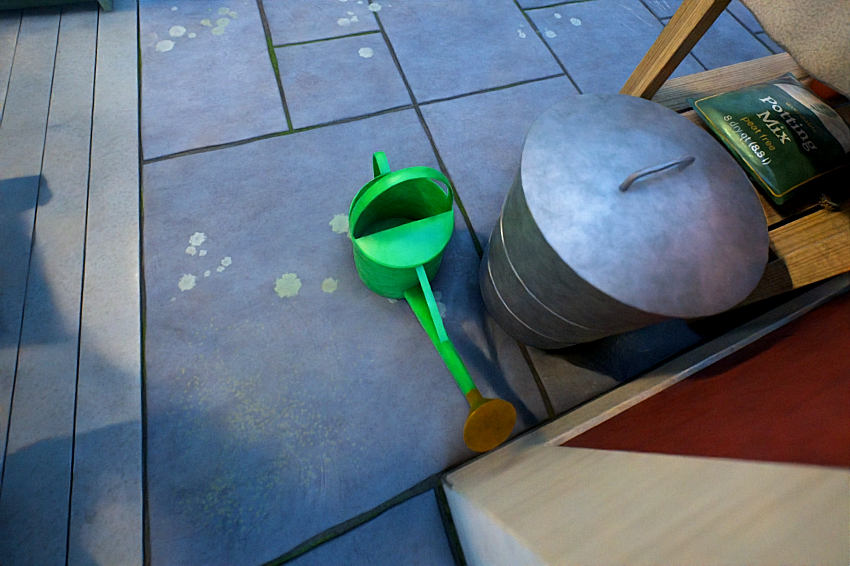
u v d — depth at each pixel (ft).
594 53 4.183
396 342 2.468
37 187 2.699
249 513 1.973
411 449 2.193
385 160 2.434
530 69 3.930
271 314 2.464
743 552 0.487
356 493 2.066
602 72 4.040
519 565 0.867
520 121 3.558
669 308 1.413
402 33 3.974
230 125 3.154
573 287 1.578
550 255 1.573
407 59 3.790
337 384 2.310
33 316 2.301
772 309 2.817
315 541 1.960
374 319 2.523
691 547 0.540
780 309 2.529
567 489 0.970
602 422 1.776
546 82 3.860
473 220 2.979
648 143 1.740
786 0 1.613
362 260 2.243
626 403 1.834
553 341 2.262
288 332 2.422
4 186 2.675
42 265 2.449
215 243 2.650
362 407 2.266
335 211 2.879
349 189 2.985
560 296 1.707
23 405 2.084
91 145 2.932
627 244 1.486
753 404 1.180
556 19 4.414
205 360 2.292
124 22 3.589
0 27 3.384
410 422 2.258
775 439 0.880
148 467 2.017
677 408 1.477
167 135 3.035
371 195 1.892
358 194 2.294
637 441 1.332
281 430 2.164
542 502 0.959
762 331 2.099
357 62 3.688
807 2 1.553
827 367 1.226
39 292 2.369
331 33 3.848
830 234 2.363
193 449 2.075
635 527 0.656
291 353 2.364
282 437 2.149
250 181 2.920
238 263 2.601
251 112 3.245
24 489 1.918
